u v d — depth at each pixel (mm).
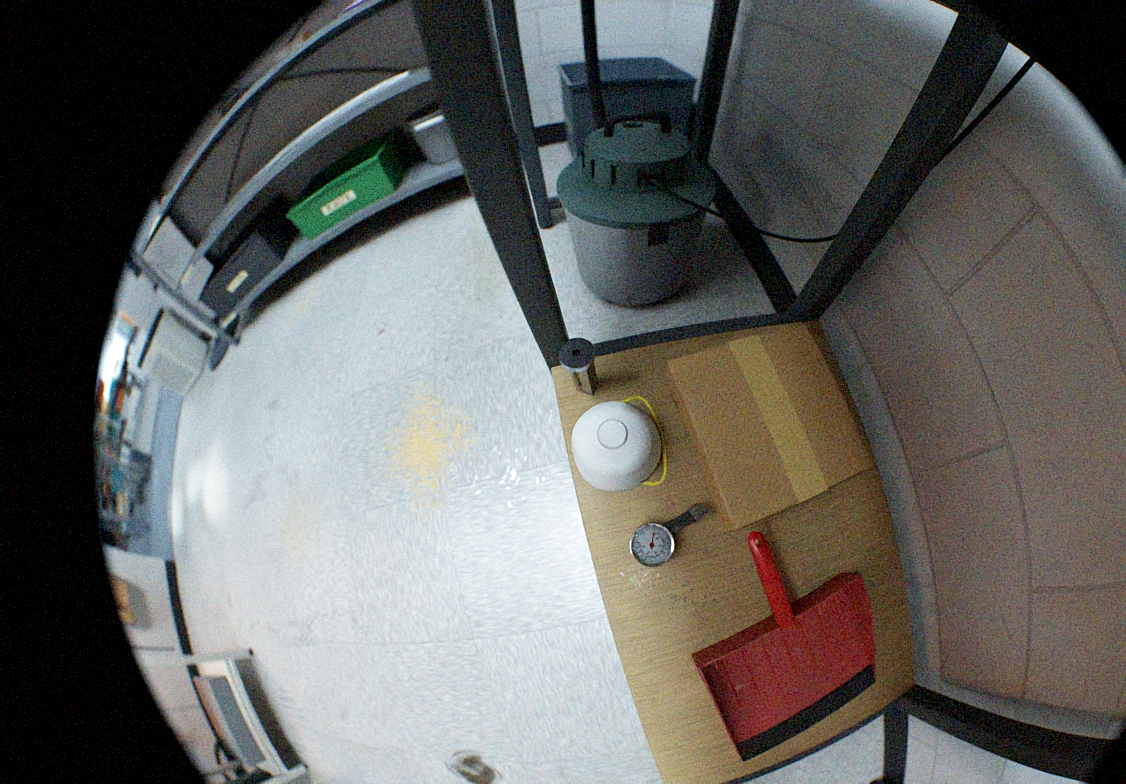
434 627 548
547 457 646
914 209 291
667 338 518
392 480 616
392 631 534
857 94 247
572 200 467
